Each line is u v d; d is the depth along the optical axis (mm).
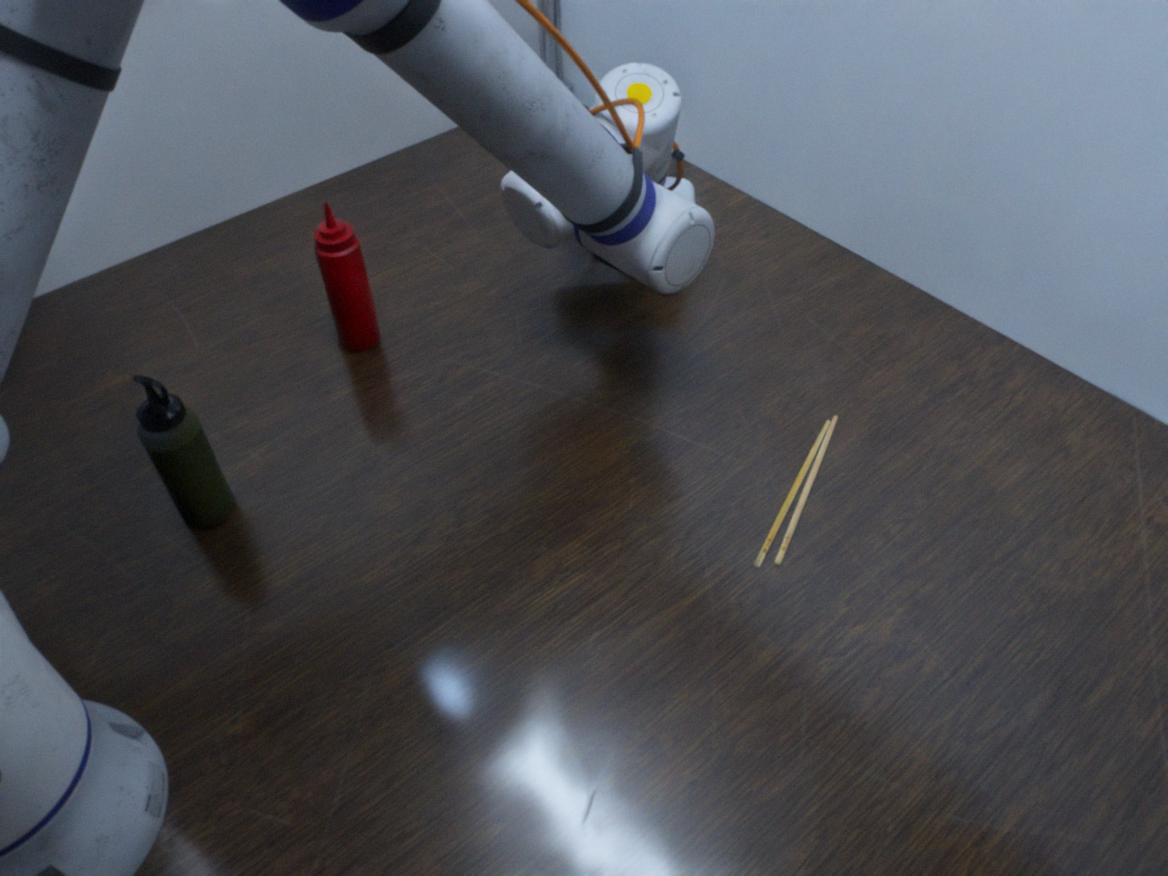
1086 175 1012
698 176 1476
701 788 792
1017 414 1099
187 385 1151
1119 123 958
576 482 1033
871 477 1033
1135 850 751
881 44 1128
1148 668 865
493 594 931
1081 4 929
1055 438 1071
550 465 1051
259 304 1262
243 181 1389
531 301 1259
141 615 919
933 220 1196
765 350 1183
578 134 789
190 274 1311
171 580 948
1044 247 1093
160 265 1327
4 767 614
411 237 1368
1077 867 743
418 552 969
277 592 936
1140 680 856
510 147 760
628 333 1210
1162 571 940
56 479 1045
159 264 1329
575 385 1142
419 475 1043
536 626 905
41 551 975
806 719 834
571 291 1273
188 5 1197
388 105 1482
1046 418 1093
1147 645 882
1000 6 993
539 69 732
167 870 750
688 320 1227
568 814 778
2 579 951
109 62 623
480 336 1209
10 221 623
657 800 785
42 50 580
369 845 762
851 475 1035
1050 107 1005
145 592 938
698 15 1334
